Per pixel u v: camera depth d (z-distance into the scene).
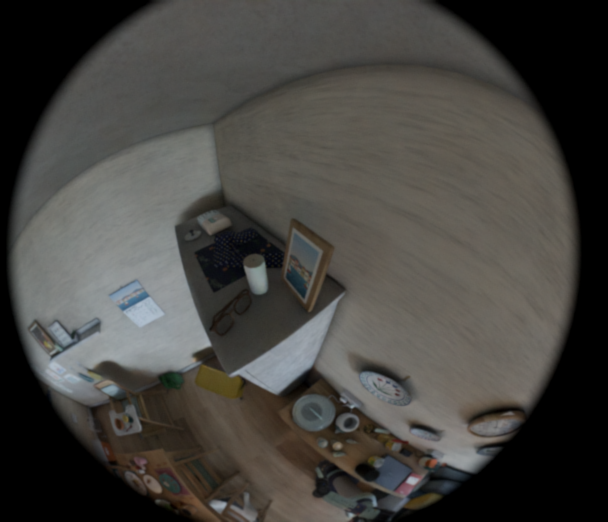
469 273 0.159
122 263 0.658
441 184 0.160
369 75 0.144
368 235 0.307
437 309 0.224
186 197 0.818
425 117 0.128
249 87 0.265
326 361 0.763
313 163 0.336
